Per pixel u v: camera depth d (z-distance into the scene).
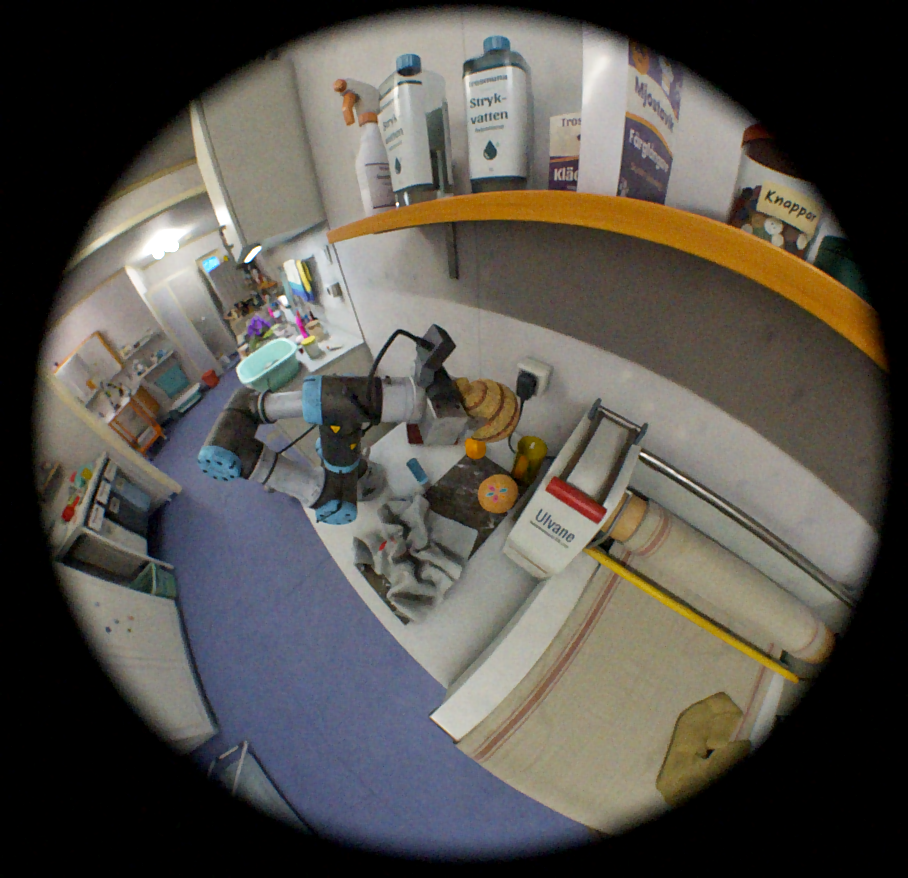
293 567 1.168
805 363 0.124
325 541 0.541
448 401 0.310
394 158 0.195
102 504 0.626
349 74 0.164
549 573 0.366
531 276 0.364
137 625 0.428
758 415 0.209
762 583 0.189
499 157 0.176
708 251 0.076
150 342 1.775
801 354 0.125
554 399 0.517
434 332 0.260
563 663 0.276
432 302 0.581
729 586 0.214
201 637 0.756
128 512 0.858
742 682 0.146
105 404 1.392
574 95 0.113
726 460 0.282
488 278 0.425
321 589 1.093
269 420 0.351
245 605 0.968
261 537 1.287
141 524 0.943
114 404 1.293
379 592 0.458
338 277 0.814
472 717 0.230
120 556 0.636
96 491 0.606
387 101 0.128
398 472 0.674
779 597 0.160
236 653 0.756
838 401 0.097
